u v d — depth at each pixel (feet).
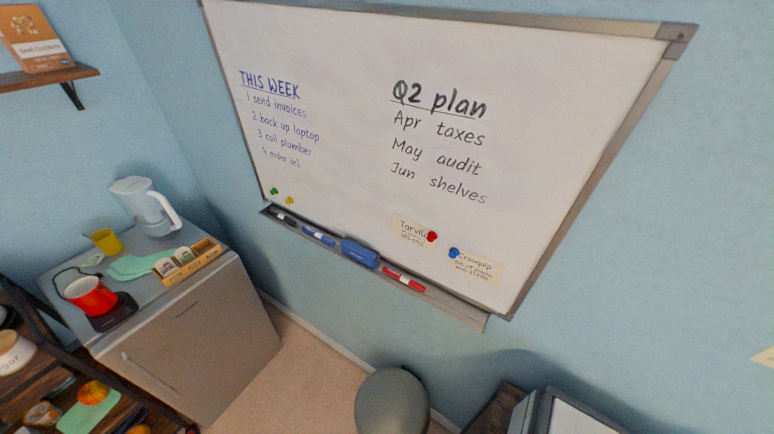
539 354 2.359
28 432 2.900
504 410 2.562
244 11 1.960
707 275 1.375
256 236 4.389
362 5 1.490
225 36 2.202
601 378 2.131
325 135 2.215
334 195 2.596
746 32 0.926
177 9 2.401
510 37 1.235
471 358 2.974
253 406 4.645
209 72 2.657
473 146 1.607
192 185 4.408
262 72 2.203
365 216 2.520
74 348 3.875
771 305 1.303
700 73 1.029
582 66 1.160
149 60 3.140
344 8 1.551
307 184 2.735
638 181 1.314
